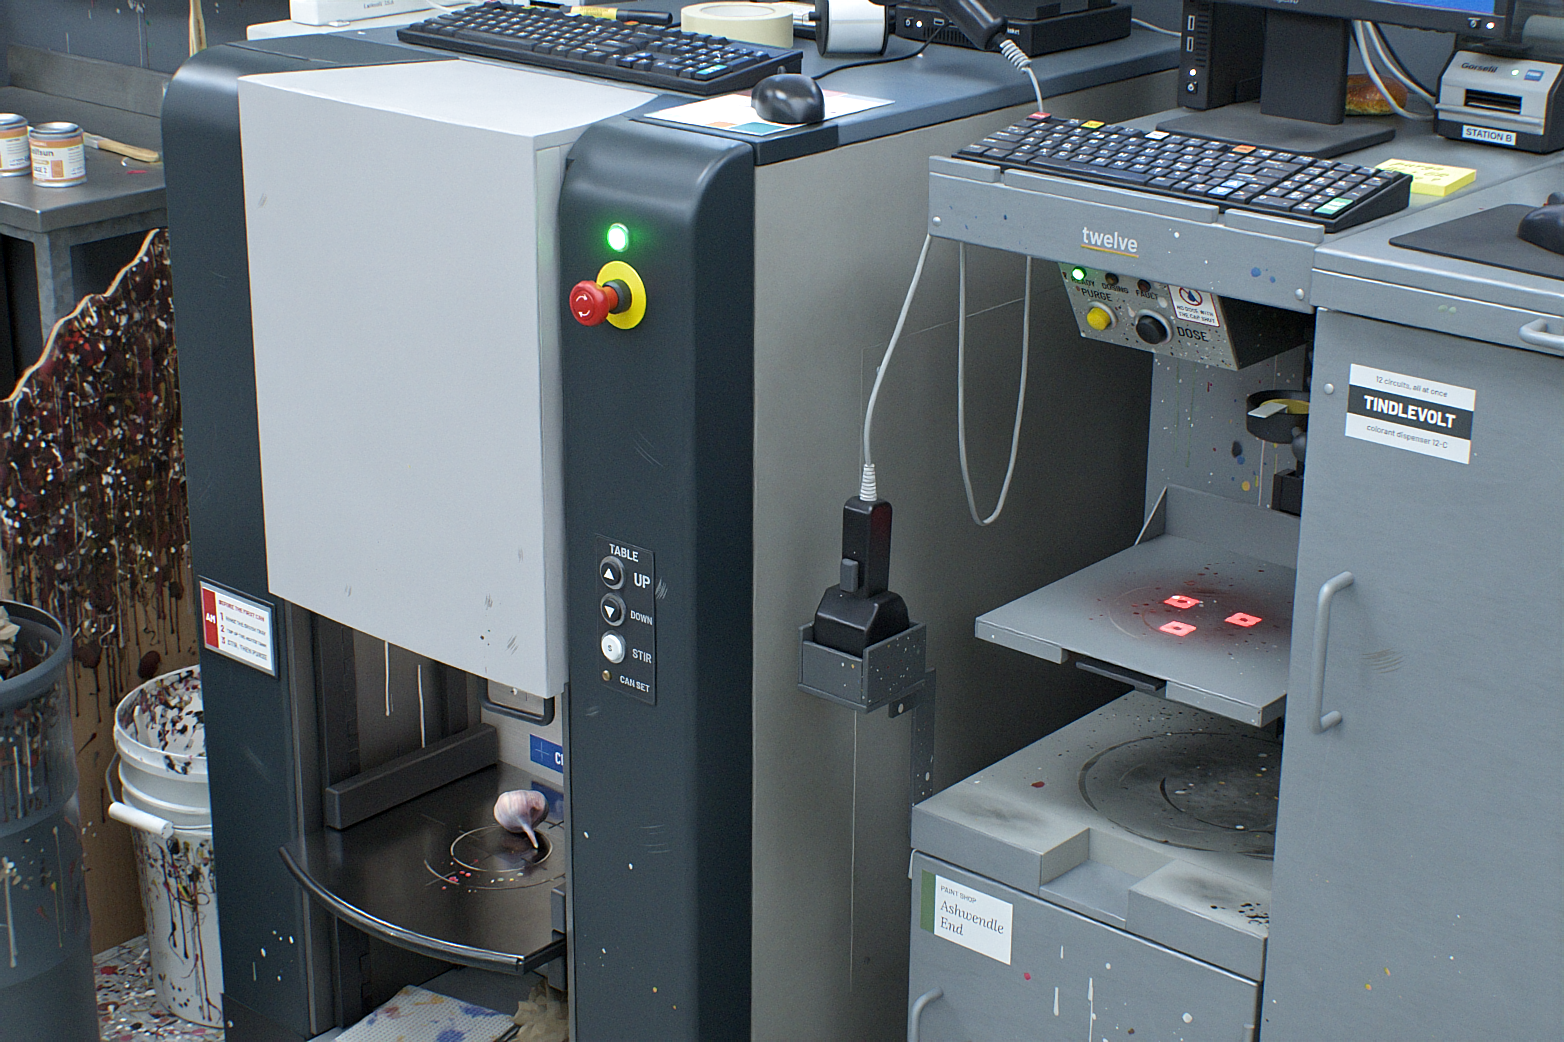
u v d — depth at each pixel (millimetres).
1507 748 2035
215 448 2788
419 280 2461
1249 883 2333
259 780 2890
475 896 2714
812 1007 2662
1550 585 1976
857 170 2411
